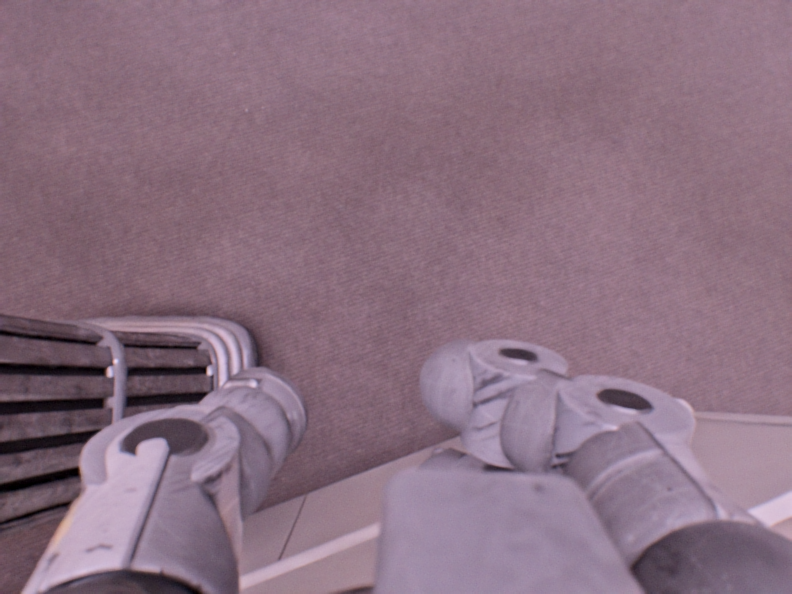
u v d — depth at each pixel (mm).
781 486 435
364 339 1499
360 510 922
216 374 1213
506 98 1667
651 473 71
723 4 1798
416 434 1465
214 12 1636
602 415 87
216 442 94
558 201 1621
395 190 1584
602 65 1717
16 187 1493
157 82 1581
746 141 1712
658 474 71
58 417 662
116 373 806
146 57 1592
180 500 78
